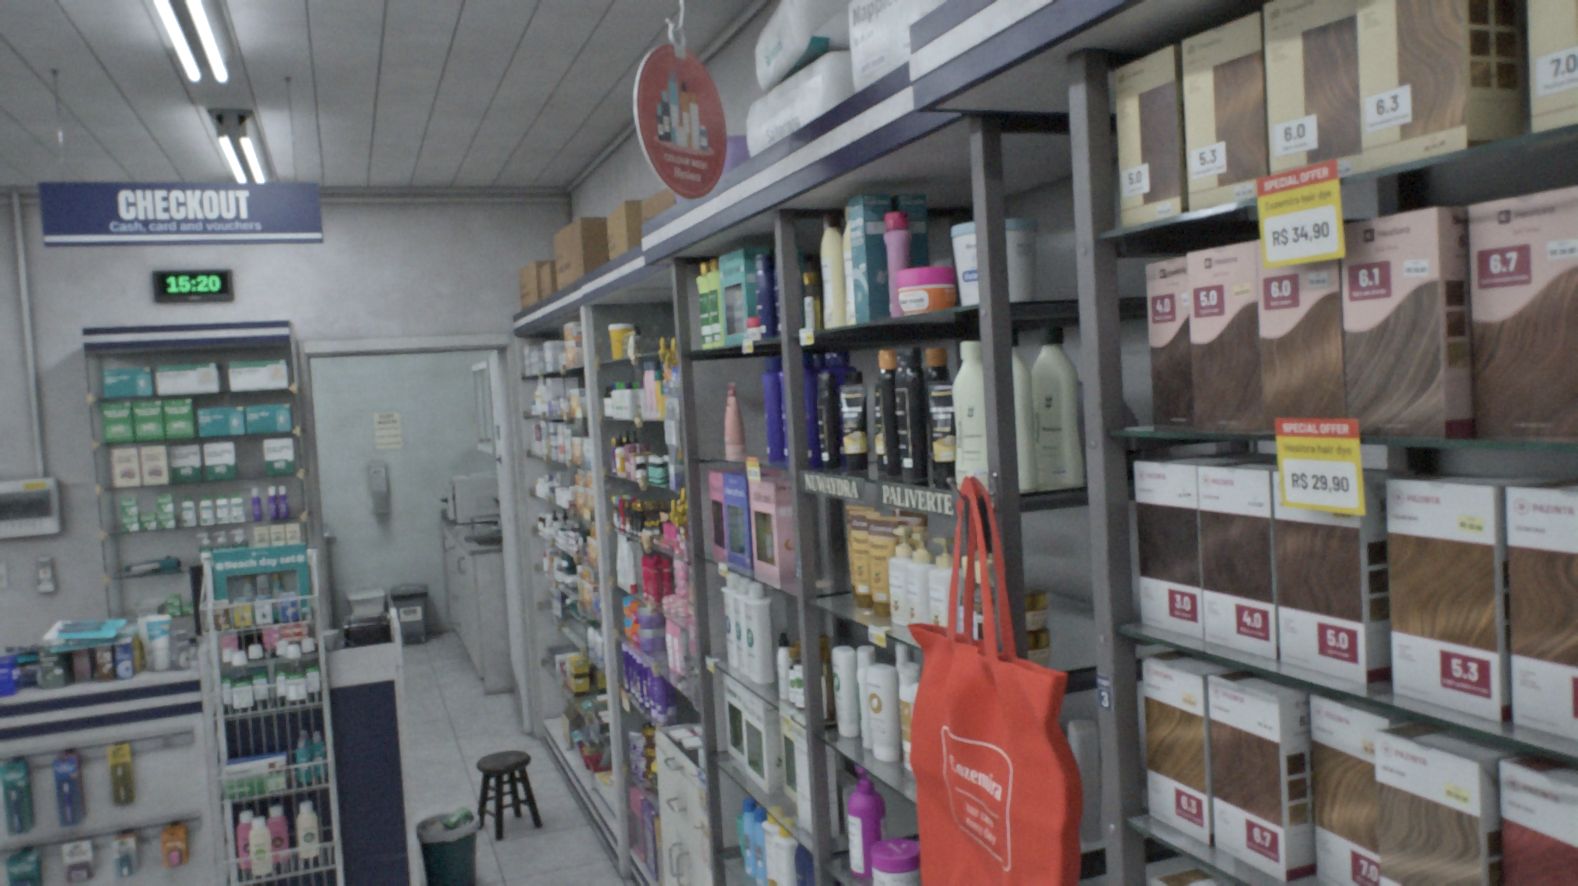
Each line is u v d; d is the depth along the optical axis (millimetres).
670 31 1965
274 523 5631
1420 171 895
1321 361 963
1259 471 1041
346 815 3882
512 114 4483
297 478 5659
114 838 3637
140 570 5270
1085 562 2028
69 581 5380
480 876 4440
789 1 2055
